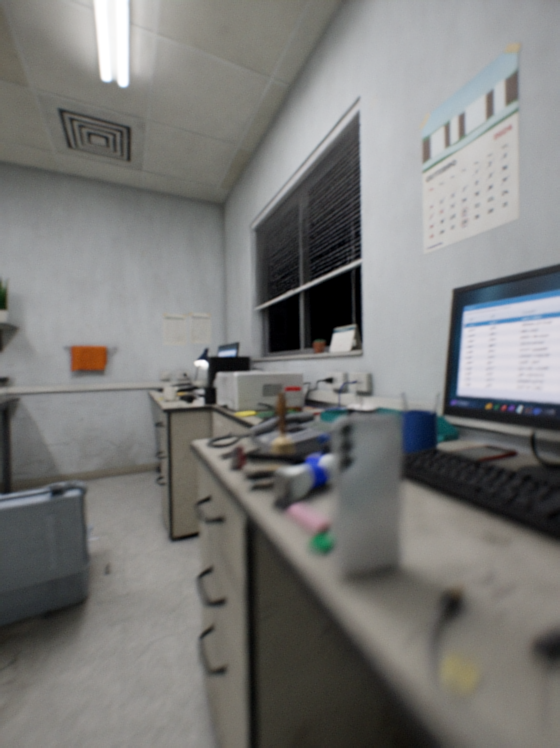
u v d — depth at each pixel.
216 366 2.217
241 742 0.637
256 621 0.608
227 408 1.714
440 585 0.323
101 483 2.743
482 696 0.215
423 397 1.124
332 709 0.678
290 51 1.722
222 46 1.689
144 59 1.753
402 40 1.177
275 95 2.000
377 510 0.346
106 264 2.900
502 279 0.694
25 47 1.677
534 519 0.416
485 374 0.704
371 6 1.319
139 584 1.456
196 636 1.170
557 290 0.605
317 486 0.576
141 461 3.026
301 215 1.939
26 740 0.850
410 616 0.284
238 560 0.631
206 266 3.269
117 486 2.667
